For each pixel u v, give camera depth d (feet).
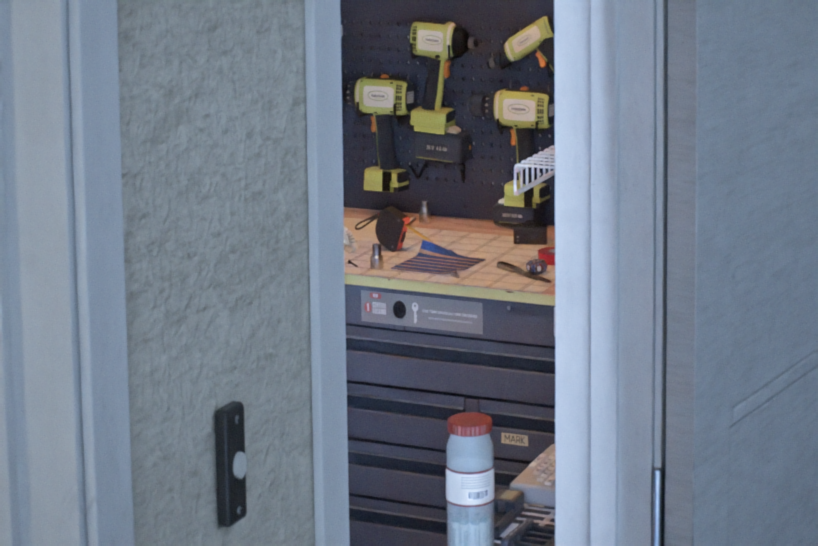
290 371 6.284
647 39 9.190
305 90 6.273
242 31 5.910
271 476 6.210
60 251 5.195
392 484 16.198
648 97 9.227
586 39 9.308
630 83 9.252
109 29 5.228
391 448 16.156
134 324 5.481
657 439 9.466
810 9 10.220
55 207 5.183
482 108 17.329
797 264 10.302
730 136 9.440
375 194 18.063
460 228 17.388
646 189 9.293
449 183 17.761
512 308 15.562
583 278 9.478
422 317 15.877
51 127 5.154
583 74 9.337
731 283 9.589
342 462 6.550
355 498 16.351
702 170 9.215
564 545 9.707
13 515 5.342
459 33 17.280
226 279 5.907
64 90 5.130
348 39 17.956
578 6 9.300
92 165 5.194
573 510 9.663
